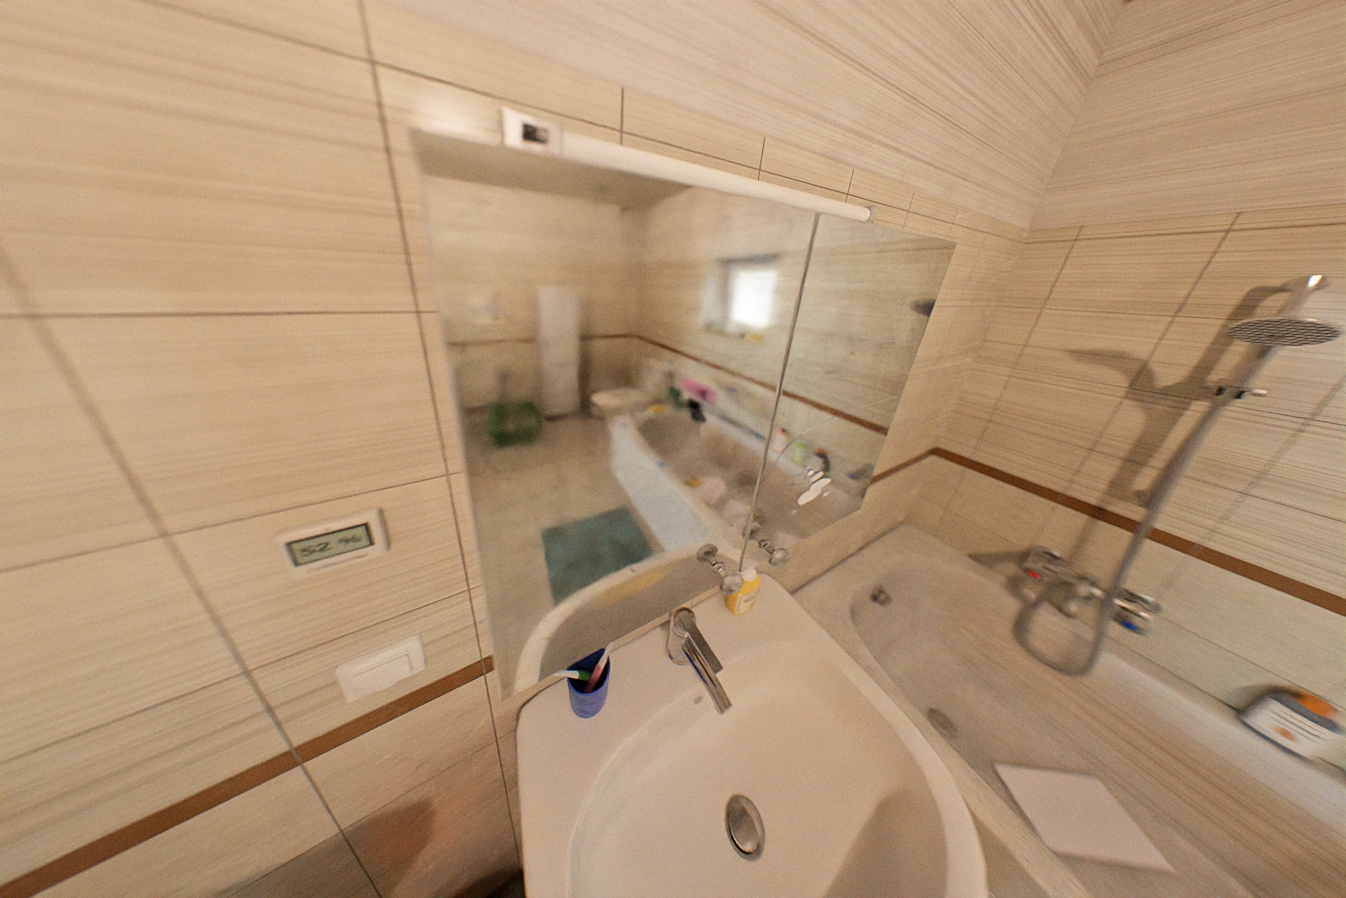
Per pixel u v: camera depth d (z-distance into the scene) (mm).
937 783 454
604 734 492
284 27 206
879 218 562
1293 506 636
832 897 419
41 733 262
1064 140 835
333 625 345
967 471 1077
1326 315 595
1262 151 632
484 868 643
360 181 245
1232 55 648
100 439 226
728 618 669
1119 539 821
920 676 1006
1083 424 854
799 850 454
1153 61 722
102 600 253
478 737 510
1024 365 938
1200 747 711
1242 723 680
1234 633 701
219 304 232
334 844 443
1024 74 645
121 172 196
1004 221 805
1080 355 847
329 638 347
